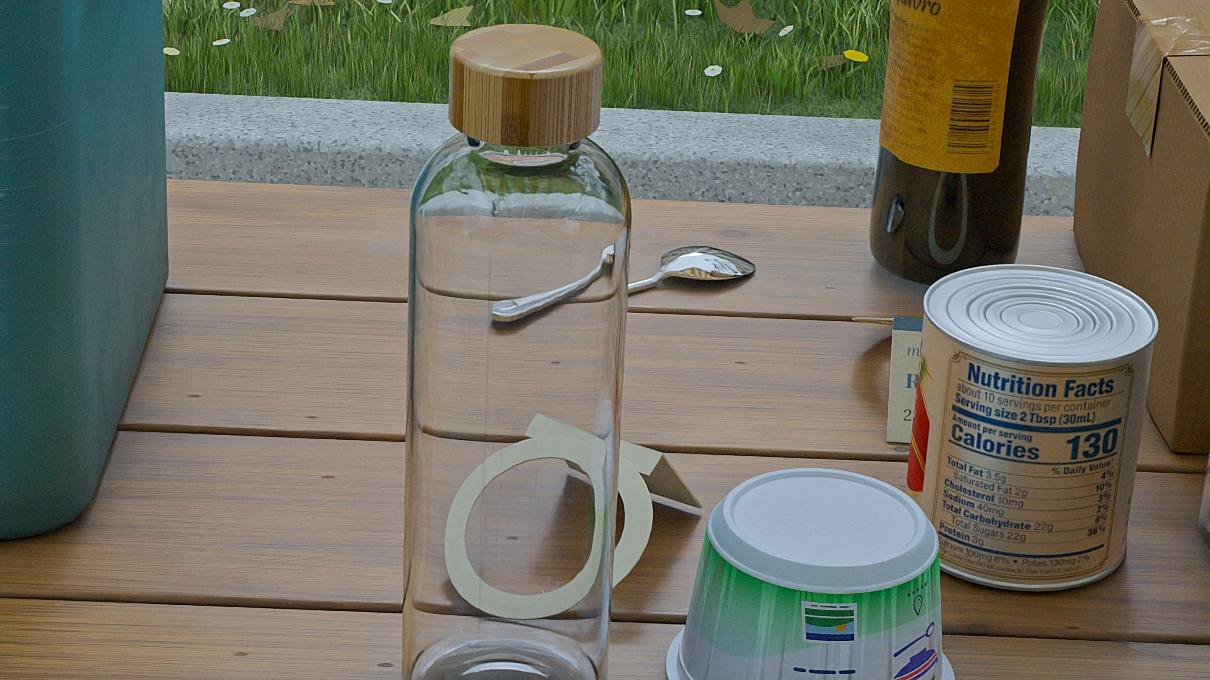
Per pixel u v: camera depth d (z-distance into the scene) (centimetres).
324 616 94.6
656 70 345.3
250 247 122.0
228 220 124.6
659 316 117.5
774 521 89.6
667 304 118.7
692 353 114.4
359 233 124.0
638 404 110.0
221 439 105.8
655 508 102.5
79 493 98.9
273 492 102.3
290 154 319.1
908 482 100.4
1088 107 124.1
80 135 94.4
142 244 109.6
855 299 120.0
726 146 322.4
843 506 90.7
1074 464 96.0
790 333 116.6
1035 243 126.4
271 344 113.4
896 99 118.3
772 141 324.4
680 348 114.8
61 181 93.5
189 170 320.0
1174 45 111.2
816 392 111.7
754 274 121.9
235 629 93.6
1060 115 338.7
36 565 96.8
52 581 95.9
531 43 81.2
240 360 111.9
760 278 121.5
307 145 319.0
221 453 104.8
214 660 91.8
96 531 99.1
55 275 94.6
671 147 321.3
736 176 320.6
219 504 101.3
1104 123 120.9
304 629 93.8
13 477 96.7
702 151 320.6
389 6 361.5
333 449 105.5
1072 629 96.1
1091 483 96.6
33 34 90.5
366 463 104.6
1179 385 106.7
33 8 90.2
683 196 321.6
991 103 116.7
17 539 98.4
